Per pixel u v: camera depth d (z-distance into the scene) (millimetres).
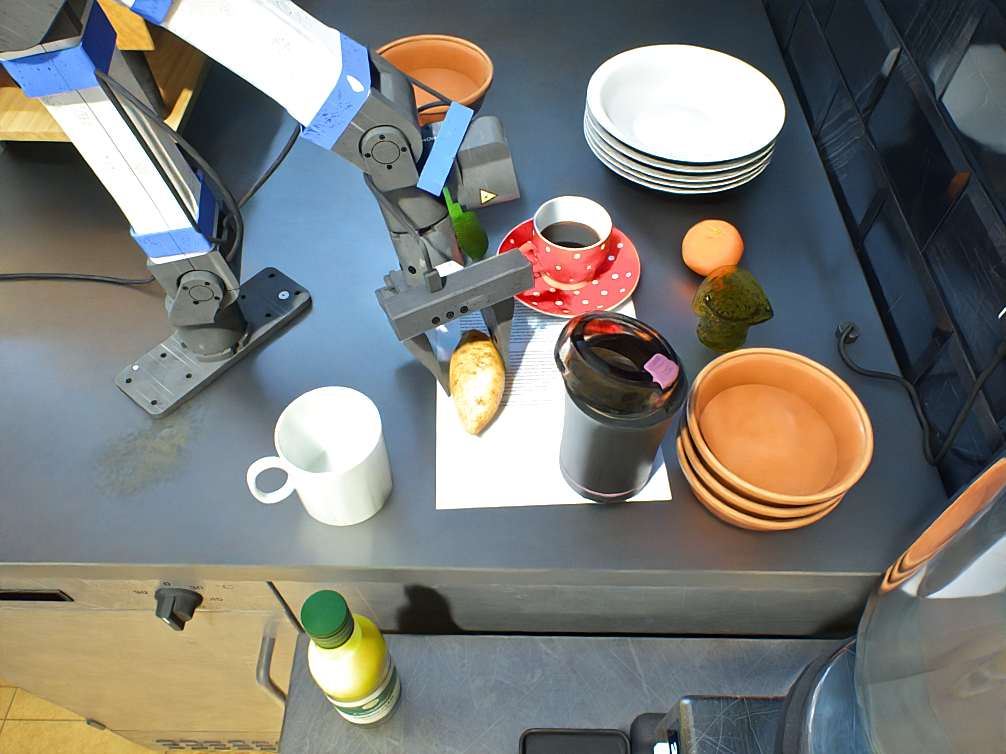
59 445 689
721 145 882
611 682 678
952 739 221
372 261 833
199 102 1002
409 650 692
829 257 847
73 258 829
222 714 1103
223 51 498
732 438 642
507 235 827
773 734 392
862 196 853
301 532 642
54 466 676
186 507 654
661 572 627
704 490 625
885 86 807
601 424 545
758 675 683
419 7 1154
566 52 1086
